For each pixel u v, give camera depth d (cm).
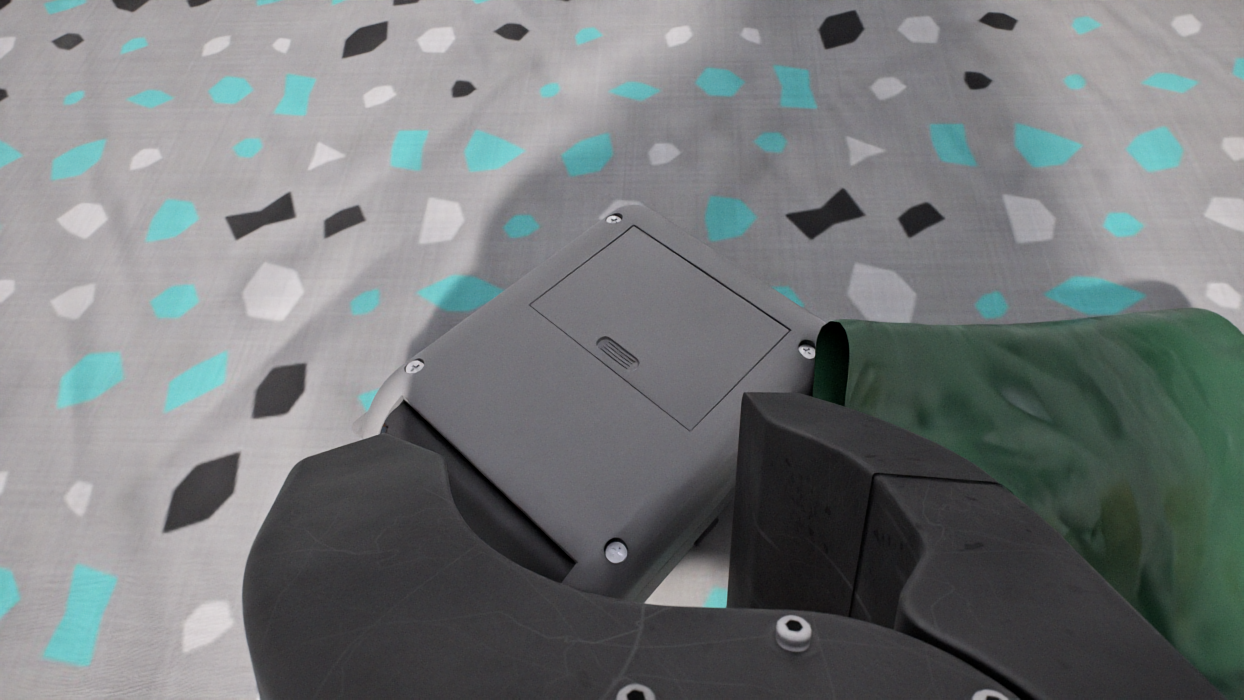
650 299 19.6
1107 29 29.6
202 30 33.0
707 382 18.1
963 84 28.4
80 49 32.7
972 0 31.0
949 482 9.2
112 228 27.0
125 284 25.6
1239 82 27.6
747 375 18.3
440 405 17.4
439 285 24.8
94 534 20.9
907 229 24.9
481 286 24.7
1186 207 24.7
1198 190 25.0
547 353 18.4
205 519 20.9
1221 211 24.5
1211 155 25.8
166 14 33.8
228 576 20.0
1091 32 29.5
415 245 25.7
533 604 6.9
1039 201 25.2
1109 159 26.0
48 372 23.8
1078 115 27.2
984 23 30.2
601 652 6.3
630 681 6.0
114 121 30.1
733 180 26.5
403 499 9.1
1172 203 24.8
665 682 6.0
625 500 16.1
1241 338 20.1
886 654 6.3
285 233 26.4
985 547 7.9
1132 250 23.9
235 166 28.3
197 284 25.4
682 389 17.9
